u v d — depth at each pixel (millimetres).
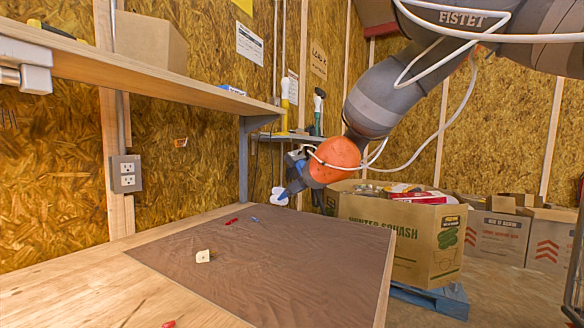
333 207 1909
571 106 2580
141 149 692
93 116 581
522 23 224
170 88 528
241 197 1026
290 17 1436
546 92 2671
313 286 431
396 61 414
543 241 2035
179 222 761
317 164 576
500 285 1829
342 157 522
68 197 550
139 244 589
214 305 373
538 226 2044
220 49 942
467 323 1415
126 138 637
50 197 522
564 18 196
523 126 2797
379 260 539
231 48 997
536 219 2046
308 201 1938
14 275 441
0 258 463
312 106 1862
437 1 274
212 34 899
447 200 1702
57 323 328
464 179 3147
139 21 466
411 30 349
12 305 361
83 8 548
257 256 541
